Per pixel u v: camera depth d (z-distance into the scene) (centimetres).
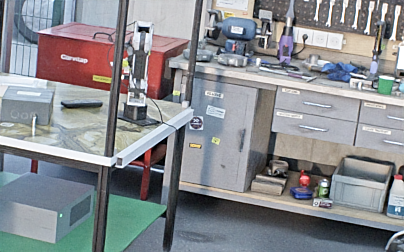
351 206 518.6
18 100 395.2
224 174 521.8
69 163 371.2
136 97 422.1
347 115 496.7
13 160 595.6
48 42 543.5
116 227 440.6
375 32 544.9
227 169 520.7
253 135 518.9
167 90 548.8
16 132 383.8
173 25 587.4
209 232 513.3
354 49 552.2
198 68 508.3
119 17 351.3
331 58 557.1
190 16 582.3
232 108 512.4
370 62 551.5
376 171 548.4
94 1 596.3
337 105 497.0
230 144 517.1
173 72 537.5
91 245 415.7
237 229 522.6
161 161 607.0
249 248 497.0
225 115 514.3
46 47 544.5
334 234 531.8
